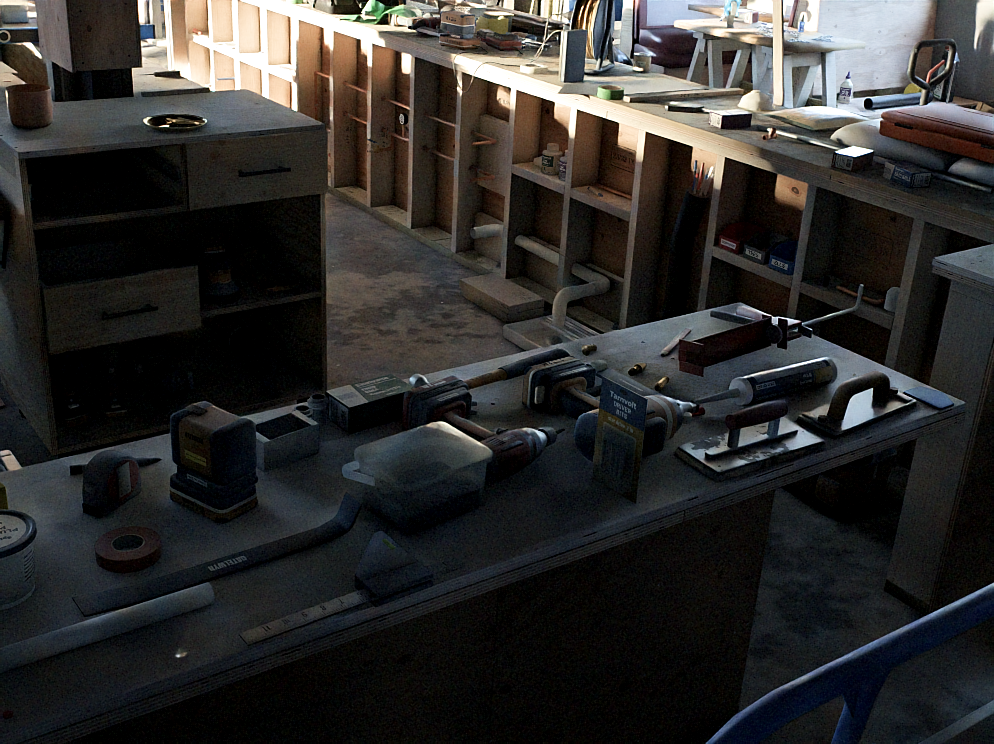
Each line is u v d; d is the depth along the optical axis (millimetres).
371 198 6143
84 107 3620
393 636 2003
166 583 1467
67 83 3875
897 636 1238
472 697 2177
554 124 4982
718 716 2692
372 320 4842
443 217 5853
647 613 2393
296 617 1408
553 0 11683
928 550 3092
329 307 4949
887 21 7992
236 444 1576
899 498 3696
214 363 4079
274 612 1434
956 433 2951
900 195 3440
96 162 3789
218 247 3679
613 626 2344
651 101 4453
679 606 2448
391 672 2031
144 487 1687
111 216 3310
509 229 5173
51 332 3298
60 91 3895
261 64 6907
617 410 1702
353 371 4375
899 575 3187
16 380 3684
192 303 3521
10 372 3736
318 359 3914
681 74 8968
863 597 3207
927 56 8328
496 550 1585
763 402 2058
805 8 7672
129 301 3401
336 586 1490
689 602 2463
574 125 4653
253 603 1449
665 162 4438
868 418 1995
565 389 1932
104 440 3549
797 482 3636
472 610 2092
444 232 5844
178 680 1325
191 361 4083
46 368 3363
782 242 3997
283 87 6952
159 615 1395
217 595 1460
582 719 2397
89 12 3600
